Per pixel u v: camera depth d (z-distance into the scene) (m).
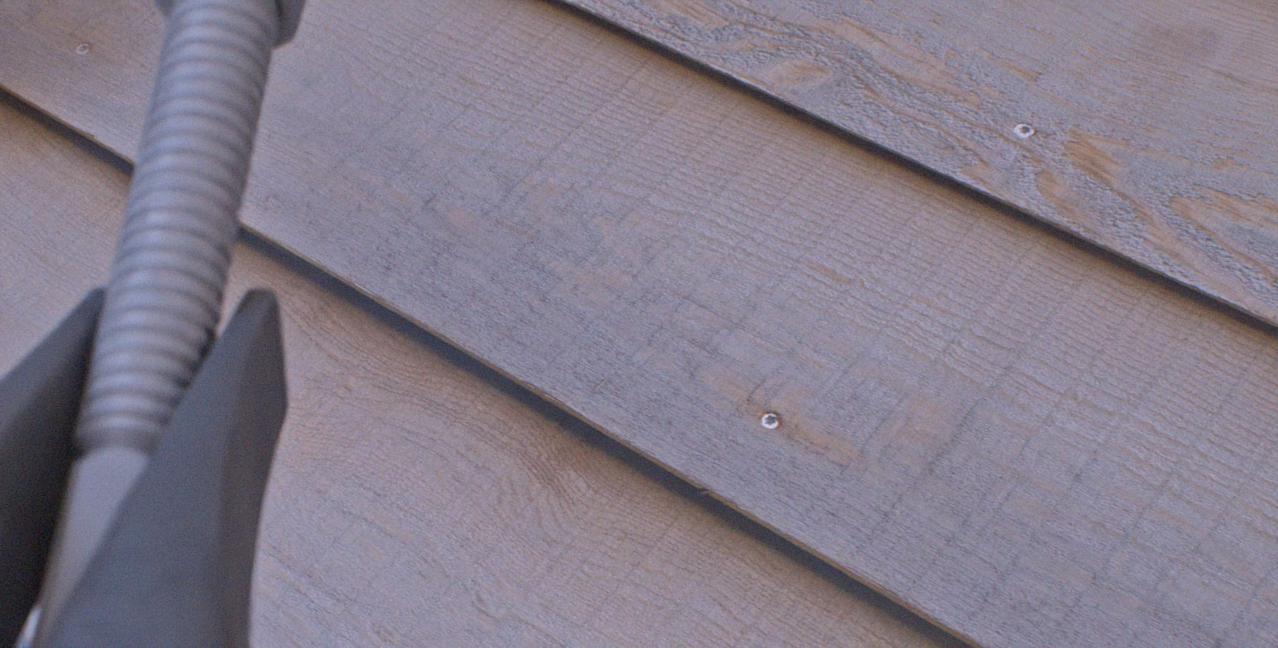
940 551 0.537
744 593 0.534
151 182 0.187
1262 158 0.618
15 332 0.616
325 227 0.634
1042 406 0.565
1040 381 0.570
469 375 0.590
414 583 0.544
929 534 0.540
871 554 0.538
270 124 0.666
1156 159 0.621
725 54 0.669
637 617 0.532
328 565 0.551
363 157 0.652
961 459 0.555
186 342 0.182
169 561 0.142
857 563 0.537
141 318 0.180
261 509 0.183
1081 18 0.665
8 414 0.168
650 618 0.531
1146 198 0.611
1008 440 0.558
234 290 0.620
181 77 0.193
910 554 0.537
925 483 0.551
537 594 0.539
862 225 0.614
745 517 0.549
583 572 0.542
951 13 0.672
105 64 0.692
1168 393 0.564
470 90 0.668
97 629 0.133
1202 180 0.614
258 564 0.553
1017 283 0.594
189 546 0.144
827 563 0.537
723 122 0.648
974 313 0.588
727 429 0.569
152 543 0.145
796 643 0.522
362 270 0.620
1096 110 0.637
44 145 0.669
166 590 0.138
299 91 0.675
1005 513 0.543
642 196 0.630
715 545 0.544
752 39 0.672
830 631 0.524
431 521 0.557
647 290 0.605
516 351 0.594
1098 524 0.538
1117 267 0.595
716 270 0.608
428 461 0.571
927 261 0.603
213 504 0.151
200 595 0.138
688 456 0.564
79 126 0.673
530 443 0.572
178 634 0.132
